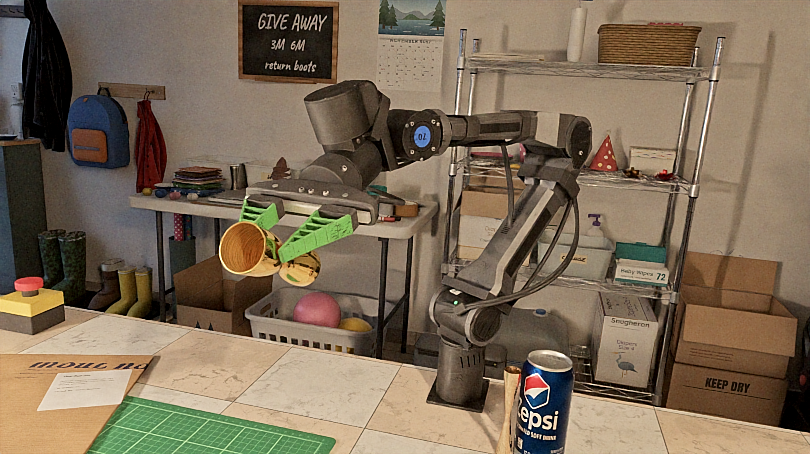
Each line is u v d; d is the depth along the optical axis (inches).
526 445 26.92
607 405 32.60
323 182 22.78
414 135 25.30
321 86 108.53
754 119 91.83
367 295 115.35
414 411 30.85
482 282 31.12
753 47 89.77
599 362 92.05
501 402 32.27
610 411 31.98
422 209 98.84
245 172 108.19
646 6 92.25
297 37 107.23
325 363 35.65
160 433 27.52
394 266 112.58
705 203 96.23
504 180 99.96
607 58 84.14
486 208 92.86
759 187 93.71
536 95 99.28
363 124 23.76
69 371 32.49
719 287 96.53
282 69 109.28
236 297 100.49
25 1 114.06
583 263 88.61
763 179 93.32
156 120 117.02
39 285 37.81
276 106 111.64
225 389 31.97
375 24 103.57
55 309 38.60
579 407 32.21
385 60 104.33
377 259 113.16
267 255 18.88
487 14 98.48
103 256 129.64
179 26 113.16
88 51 119.44
